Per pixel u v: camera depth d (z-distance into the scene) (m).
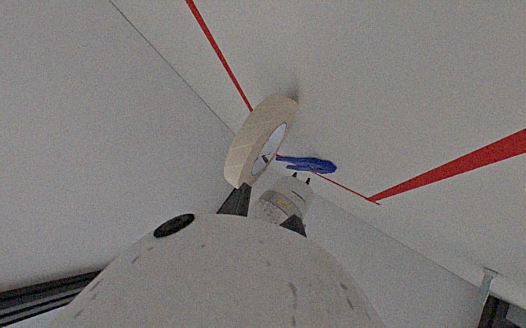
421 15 0.056
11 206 0.224
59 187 0.254
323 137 0.176
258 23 0.100
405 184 0.156
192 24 0.144
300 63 0.107
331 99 0.118
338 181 0.279
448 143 0.092
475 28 0.052
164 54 0.263
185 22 0.148
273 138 0.192
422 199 0.161
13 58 0.177
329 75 0.101
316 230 0.503
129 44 0.243
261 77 0.149
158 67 0.284
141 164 0.338
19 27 0.172
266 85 0.156
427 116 0.086
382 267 0.398
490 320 0.292
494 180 0.094
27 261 0.264
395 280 0.377
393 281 0.378
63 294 0.302
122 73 0.251
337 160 0.206
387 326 0.349
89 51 0.216
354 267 0.420
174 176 0.418
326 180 0.322
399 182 0.160
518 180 0.085
